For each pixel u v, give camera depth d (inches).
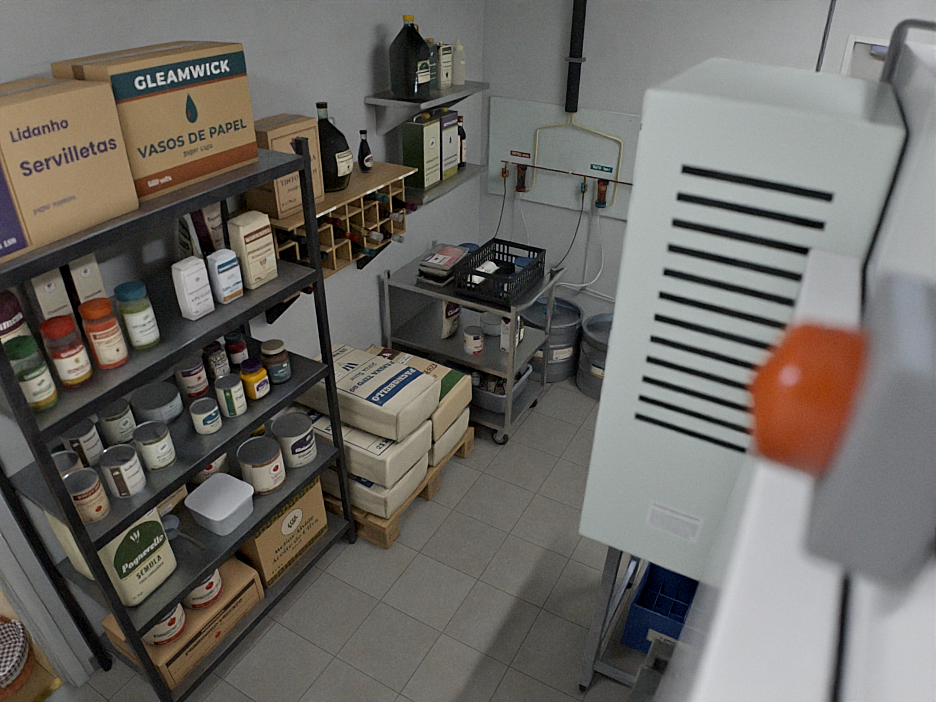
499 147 148.19
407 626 99.47
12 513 71.69
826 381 9.71
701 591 29.20
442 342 133.15
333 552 111.51
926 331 9.08
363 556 110.96
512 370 122.96
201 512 83.11
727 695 10.81
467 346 128.59
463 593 104.93
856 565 9.84
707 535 40.64
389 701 88.99
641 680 46.91
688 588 100.44
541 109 138.75
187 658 83.52
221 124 66.69
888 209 26.52
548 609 102.52
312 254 82.33
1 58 58.16
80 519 61.33
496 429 132.56
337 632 98.21
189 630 83.68
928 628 8.66
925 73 24.96
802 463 10.21
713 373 35.00
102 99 53.13
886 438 8.64
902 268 19.60
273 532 94.25
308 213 79.18
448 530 116.38
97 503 64.94
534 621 100.61
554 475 128.91
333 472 111.01
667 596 103.62
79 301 66.29
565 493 124.71
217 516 82.65
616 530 44.40
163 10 72.02
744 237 30.62
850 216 27.76
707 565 34.92
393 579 107.02
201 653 85.89
